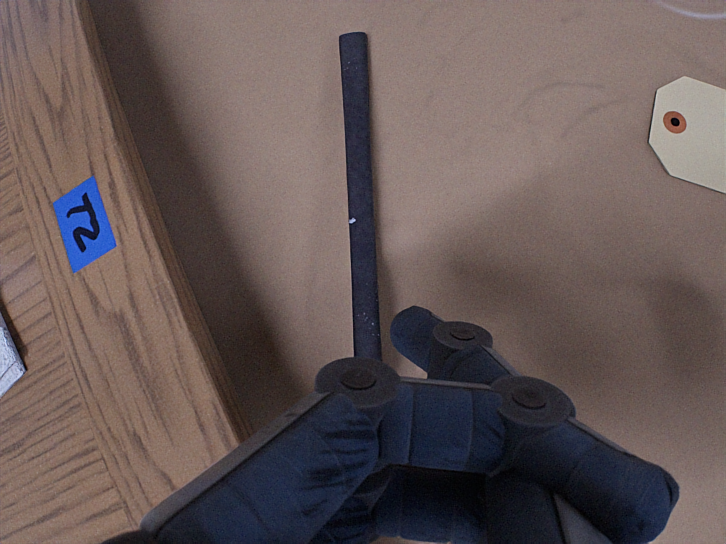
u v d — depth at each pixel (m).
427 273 0.199
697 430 0.171
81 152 0.169
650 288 0.184
